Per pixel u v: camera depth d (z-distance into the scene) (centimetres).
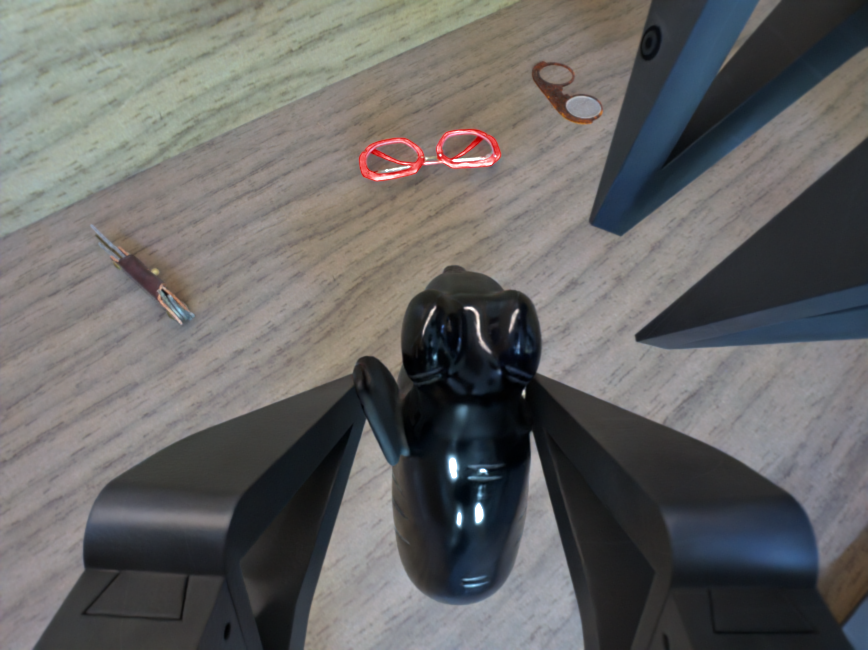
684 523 6.8
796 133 59.4
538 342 11.3
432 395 11.4
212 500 7.1
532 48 67.8
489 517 12.3
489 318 11.5
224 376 45.2
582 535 10.7
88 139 52.0
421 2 64.1
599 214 11.7
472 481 12.1
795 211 6.9
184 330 47.5
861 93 62.9
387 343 46.6
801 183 55.5
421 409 12.2
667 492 7.4
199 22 50.7
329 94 63.7
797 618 6.4
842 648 6.1
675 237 52.1
